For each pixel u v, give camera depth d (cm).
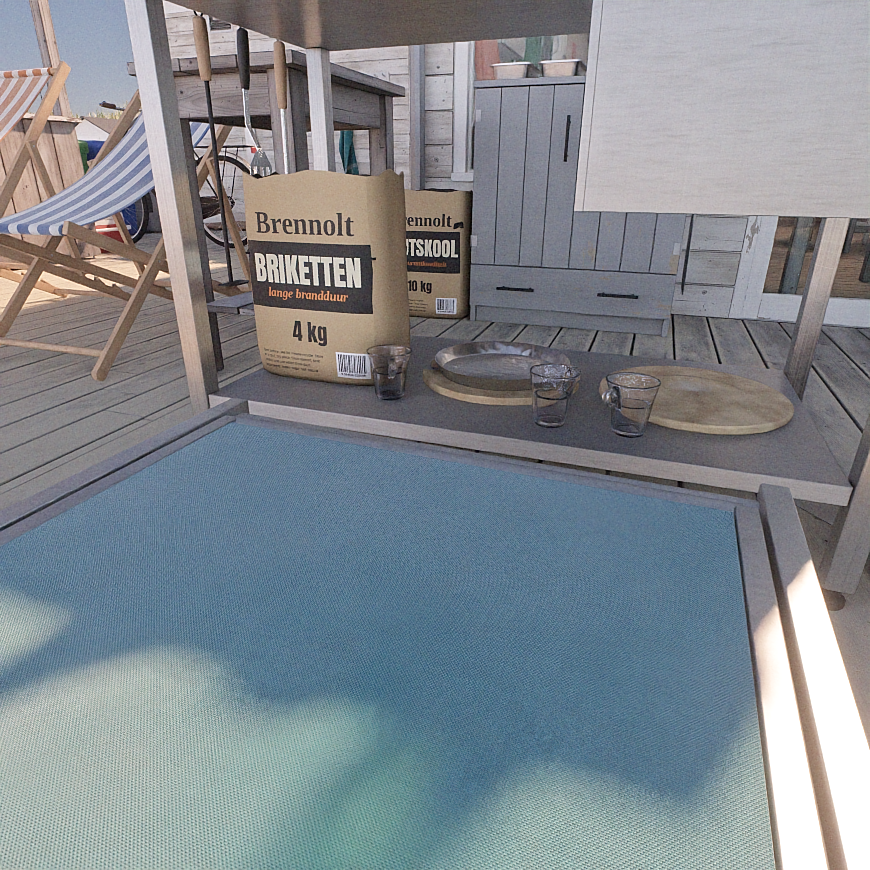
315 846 24.9
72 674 33.4
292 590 40.3
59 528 47.3
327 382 117.4
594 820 25.9
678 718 30.8
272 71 144.0
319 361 115.0
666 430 95.8
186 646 35.5
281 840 25.1
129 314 186.8
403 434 99.4
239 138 714.0
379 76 630.6
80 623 37.3
